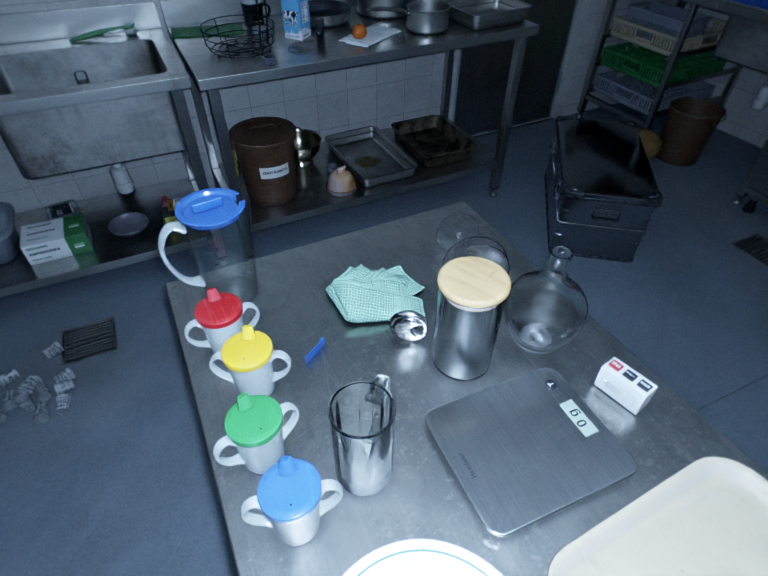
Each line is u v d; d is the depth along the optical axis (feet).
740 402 6.097
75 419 5.912
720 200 9.306
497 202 9.280
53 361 6.543
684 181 9.798
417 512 2.218
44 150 6.019
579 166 7.944
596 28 10.828
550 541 2.133
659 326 7.000
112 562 4.786
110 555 4.830
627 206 7.399
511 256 3.525
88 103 5.915
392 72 9.388
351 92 9.276
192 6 7.335
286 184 7.748
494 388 2.622
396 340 2.951
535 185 9.711
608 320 7.081
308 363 2.825
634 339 6.823
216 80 5.985
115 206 8.098
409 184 8.364
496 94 10.730
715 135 11.198
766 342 6.793
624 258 7.989
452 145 9.357
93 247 7.321
